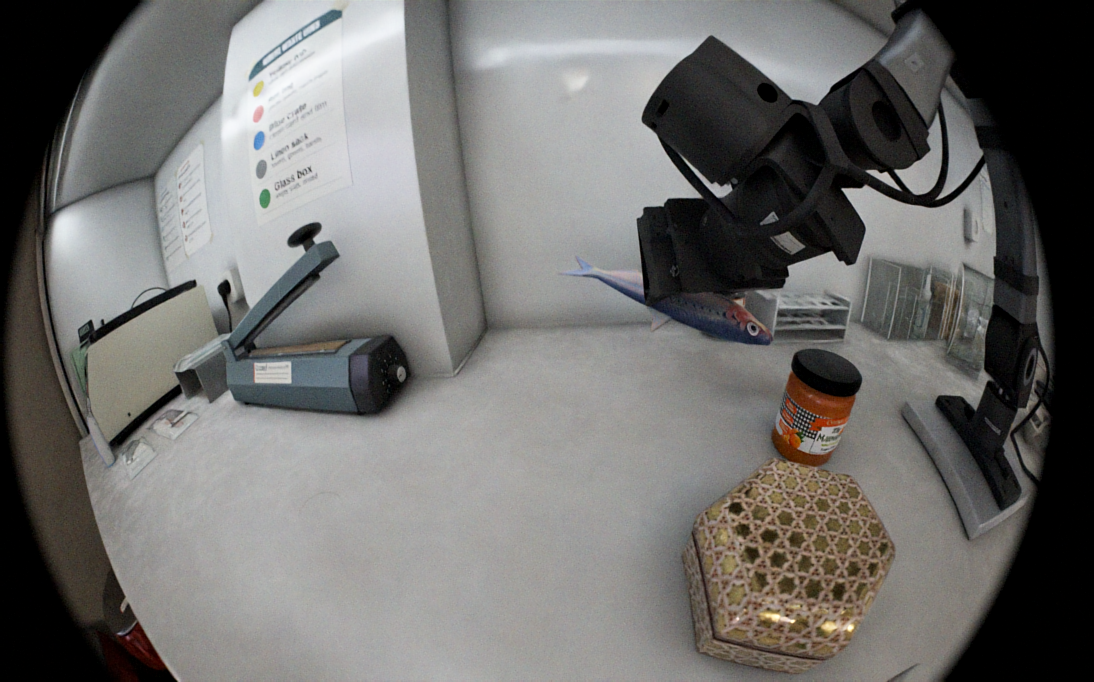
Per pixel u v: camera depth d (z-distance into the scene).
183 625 0.079
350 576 0.163
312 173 0.313
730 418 0.269
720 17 0.252
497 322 0.550
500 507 0.219
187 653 0.060
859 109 0.069
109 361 0.256
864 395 0.245
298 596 0.142
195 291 0.499
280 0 0.169
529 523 0.203
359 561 0.175
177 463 0.252
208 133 0.416
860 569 0.070
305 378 0.338
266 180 0.320
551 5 0.298
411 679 0.105
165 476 0.224
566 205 0.451
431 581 0.165
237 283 0.570
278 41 0.214
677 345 0.421
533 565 0.173
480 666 0.115
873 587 0.059
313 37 0.219
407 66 0.249
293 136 0.290
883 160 0.075
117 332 0.278
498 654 0.122
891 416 0.200
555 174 0.432
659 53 0.315
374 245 0.348
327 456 0.280
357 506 0.222
